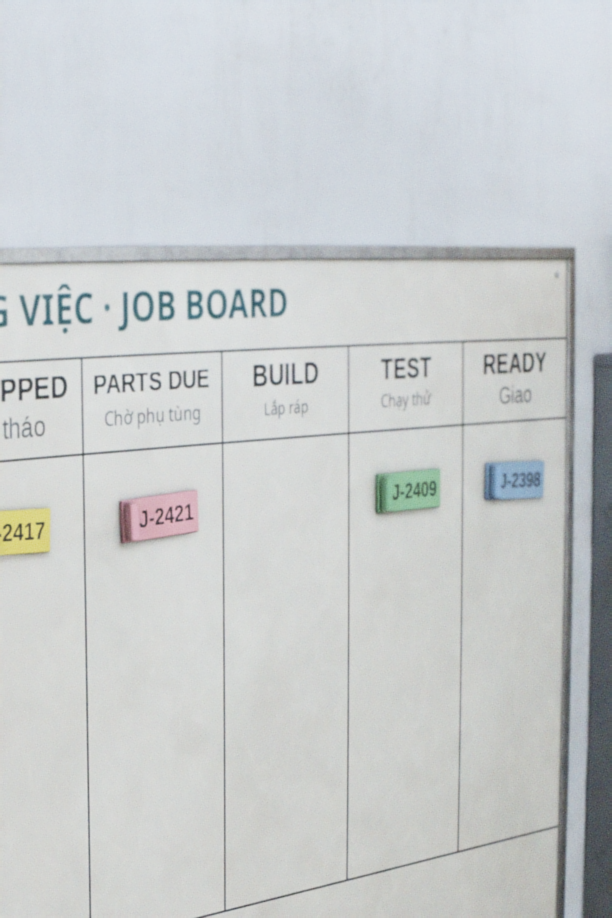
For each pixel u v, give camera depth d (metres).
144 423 2.591
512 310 2.947
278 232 2.694
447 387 2.890
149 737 2.664
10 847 2.561
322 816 2.860
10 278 2.447
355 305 2.769
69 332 2.507
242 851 2.783
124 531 2.589
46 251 2.466
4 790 2.544
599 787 3.180
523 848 3.113
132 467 2.590
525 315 2.964
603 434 3.086
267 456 2.715
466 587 2.965
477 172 2.891
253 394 2.687
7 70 2.420
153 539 2.624
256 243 2.675
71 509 2.545
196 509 2.651
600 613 3.135
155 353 2.586
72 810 2.609
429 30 2.803
